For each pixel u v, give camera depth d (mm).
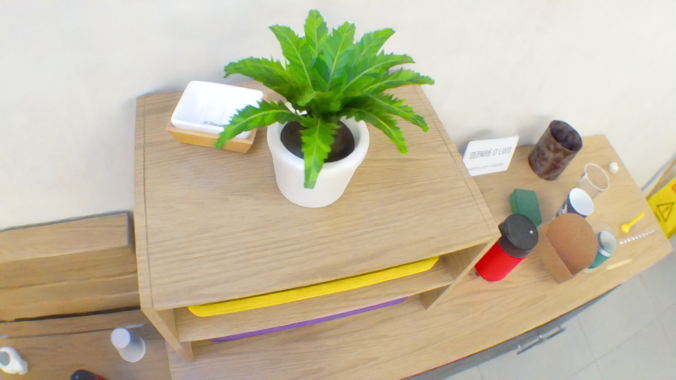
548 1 718
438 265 699
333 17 641
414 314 797
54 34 489
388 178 598
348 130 526
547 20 763
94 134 671
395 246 536
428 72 807
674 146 1687
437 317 800
